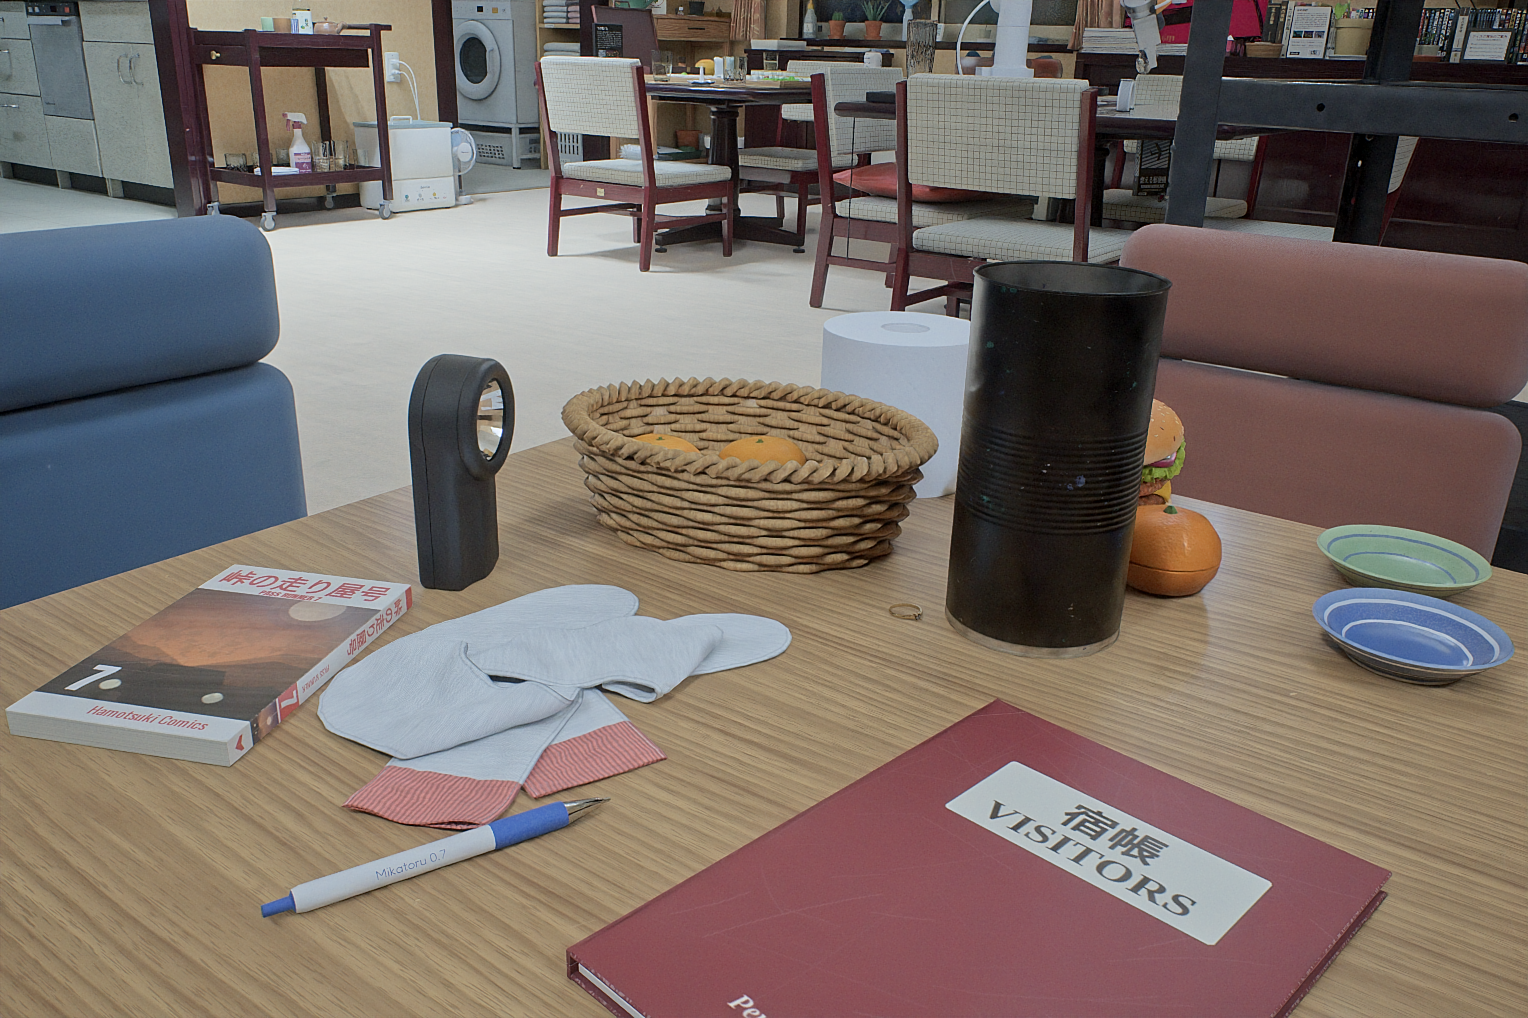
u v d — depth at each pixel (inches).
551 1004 16.44
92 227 43.84
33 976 16.65
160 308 44.23
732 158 179.95
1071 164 100.21
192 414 47.01
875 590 29.42
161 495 46.41
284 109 197.11
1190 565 28.67
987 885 18.32
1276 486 52.57
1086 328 23.77
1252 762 22.65
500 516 33.29
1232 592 29.91
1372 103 56.08
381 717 23.06
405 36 211.81
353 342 117.80
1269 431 52.76
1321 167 187.57
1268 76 188.23
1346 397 51.65
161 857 19.13
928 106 105.19
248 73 190.95
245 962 17.02
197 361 46.38
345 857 19.26
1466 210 177.70
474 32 277.22
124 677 23.34
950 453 35.45
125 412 45.24
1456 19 181.81
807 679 25.15
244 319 47.25
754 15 251.40
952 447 35.42
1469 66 172.21
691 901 17.78
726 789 21.33
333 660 24.65
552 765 21.71
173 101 184.35
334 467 83.44
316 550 30.73
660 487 29.88
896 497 29.97
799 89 160.61
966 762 21.49
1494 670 26.41
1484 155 174.58
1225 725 23.89
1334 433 51.34
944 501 35.43
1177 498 36.25
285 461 50.72
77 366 42.41
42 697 22.56
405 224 193.78
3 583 42.50
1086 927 17.49
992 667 25.88
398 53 211.48
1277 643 27.34
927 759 21.55
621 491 30.76
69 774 21.19
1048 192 102.21
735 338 124.18
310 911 18.05
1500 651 25.76
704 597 28.76
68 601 27.58
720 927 17.27
